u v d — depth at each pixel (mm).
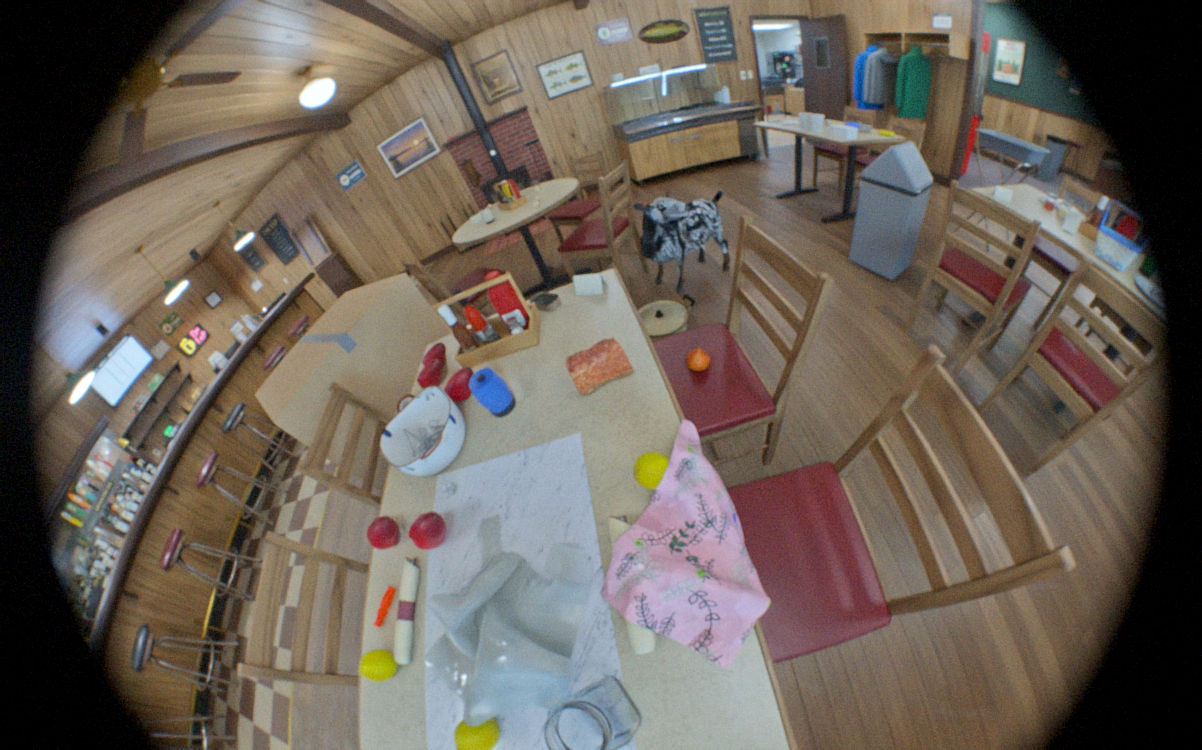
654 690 315
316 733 781
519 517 539
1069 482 518
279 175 2842
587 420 635
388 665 373
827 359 1382
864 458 1042
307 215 3381
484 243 4213
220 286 3435
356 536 1563
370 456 1015
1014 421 793
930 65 1407
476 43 2484
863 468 1021
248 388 2418
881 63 1755
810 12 2242
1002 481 243
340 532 1619
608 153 3911
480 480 616
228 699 871
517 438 661
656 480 456
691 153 3414
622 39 2706
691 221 1748
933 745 346
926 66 1387
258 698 899
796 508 651
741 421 863
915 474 913
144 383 1982
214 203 1912
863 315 1465
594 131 3645
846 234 1976
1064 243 433
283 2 505
